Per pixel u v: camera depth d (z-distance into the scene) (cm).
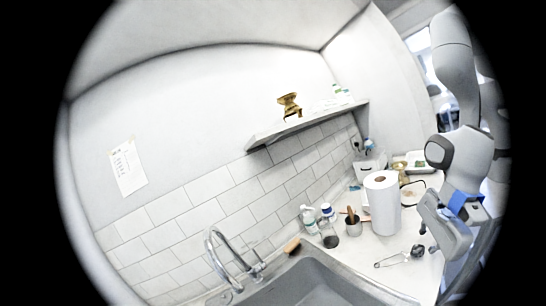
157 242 28.7
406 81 52.9
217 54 49.9
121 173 25.8
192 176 41.0
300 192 62.3
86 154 15.8
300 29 61.4
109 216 19.7
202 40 42.6
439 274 9.6
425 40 118.6
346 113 95.3
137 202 28.2
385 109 74.2
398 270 19.1
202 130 44.8
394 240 28.7
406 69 49.1
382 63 59.9
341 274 28.2
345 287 27.3
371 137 93.7
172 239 32.2
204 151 44.4
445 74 11.3
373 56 62.1
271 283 34.7
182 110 41.1
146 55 29.3
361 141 100.3
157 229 30.0
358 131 100.0
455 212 9.8
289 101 49.2
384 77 64.0
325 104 56.9
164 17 20.2
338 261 33.5
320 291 38.8
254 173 52.5
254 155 53.5
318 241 47.8
